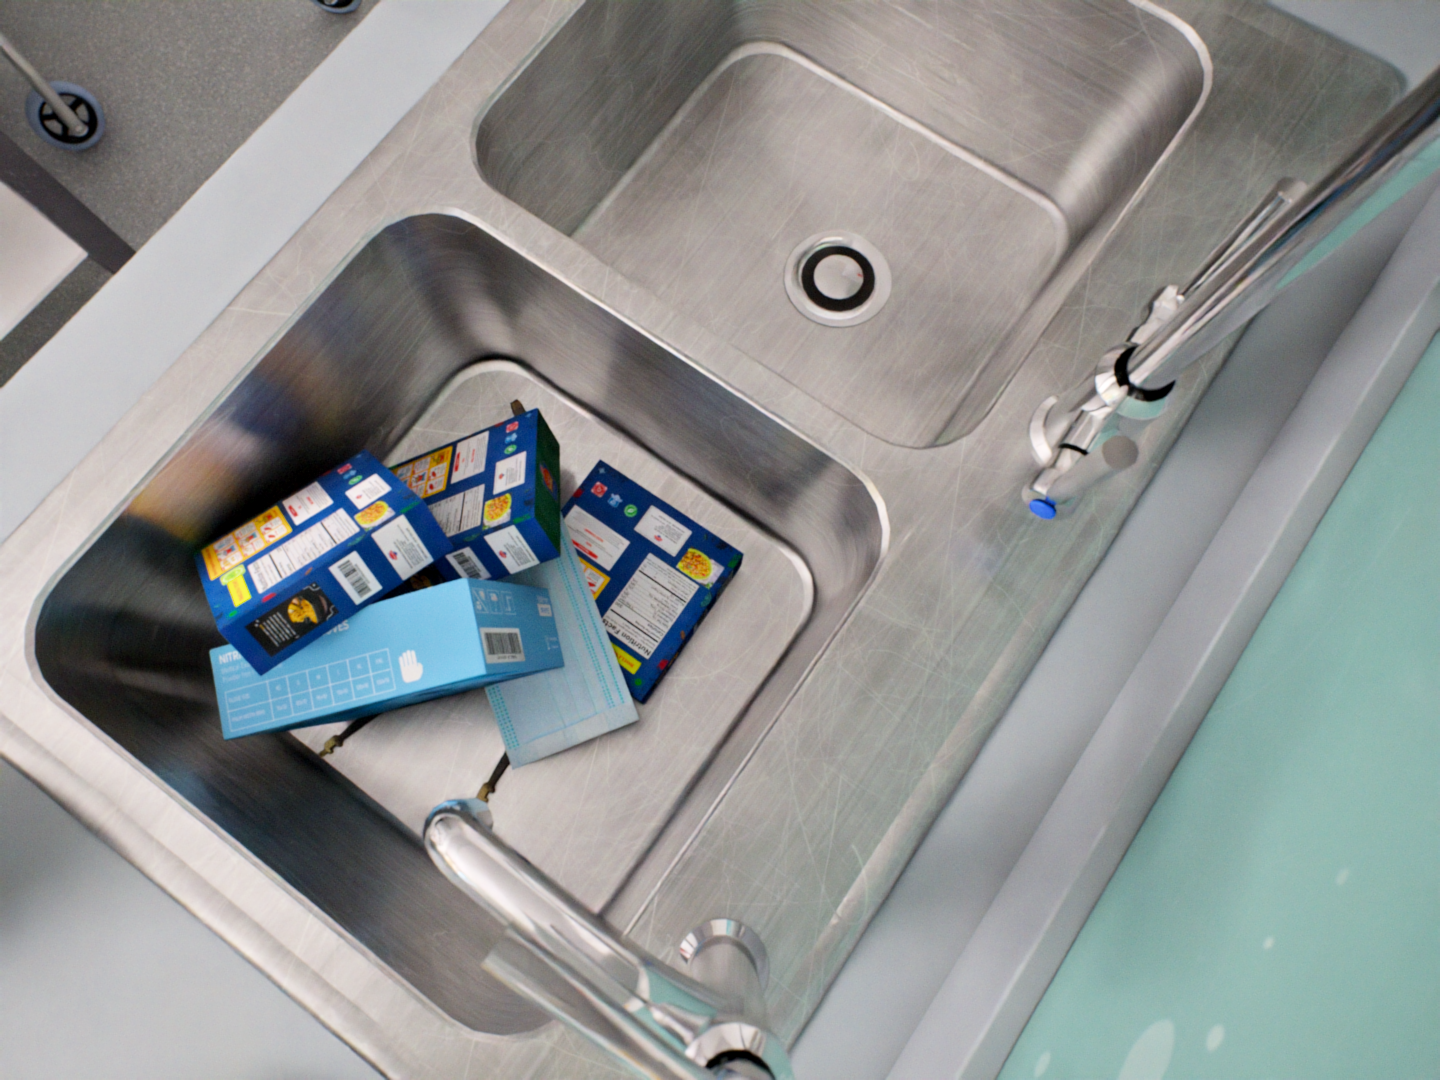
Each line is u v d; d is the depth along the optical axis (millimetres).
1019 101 672
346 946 438
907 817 449
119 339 519
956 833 450
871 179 735
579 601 607
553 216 684
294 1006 434
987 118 700
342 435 621
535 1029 433
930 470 494
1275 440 495
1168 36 572
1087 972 347
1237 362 510
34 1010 435
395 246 554
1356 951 238
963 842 449
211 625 618
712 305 709
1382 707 290
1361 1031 222
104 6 1668
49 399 510
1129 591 479
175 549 547
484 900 296
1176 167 538
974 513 488
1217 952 286
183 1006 435
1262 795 318
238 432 535
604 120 667
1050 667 470
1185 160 539
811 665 471
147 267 530
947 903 443
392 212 535
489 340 673
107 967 439
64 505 492
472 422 687
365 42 567
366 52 565
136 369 515
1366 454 416
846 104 753
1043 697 466
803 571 656
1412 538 338
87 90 1626
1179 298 446
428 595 496
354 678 503
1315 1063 228
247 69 1636
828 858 446
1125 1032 303
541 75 579
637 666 605
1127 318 515
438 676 490
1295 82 550
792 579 656
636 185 736
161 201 1572
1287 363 510
